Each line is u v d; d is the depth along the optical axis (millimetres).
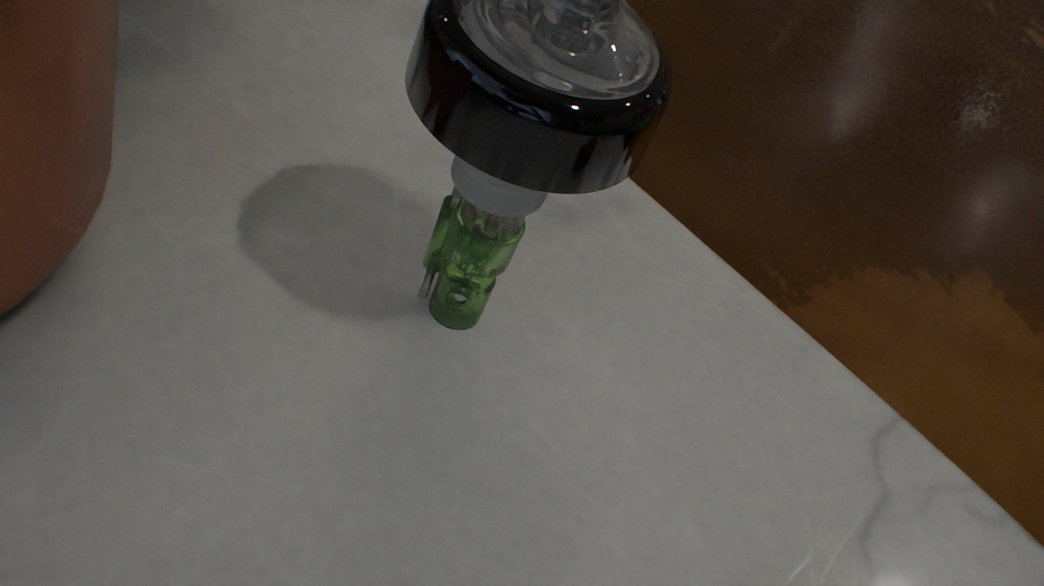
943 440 1451
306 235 187
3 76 109
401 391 169
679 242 226
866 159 1967
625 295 207
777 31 2244
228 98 207
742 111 1930
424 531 152
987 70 2548
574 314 197
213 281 172
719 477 180
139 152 187
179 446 148
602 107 125
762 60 2114
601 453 175
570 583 155
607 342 195
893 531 186
